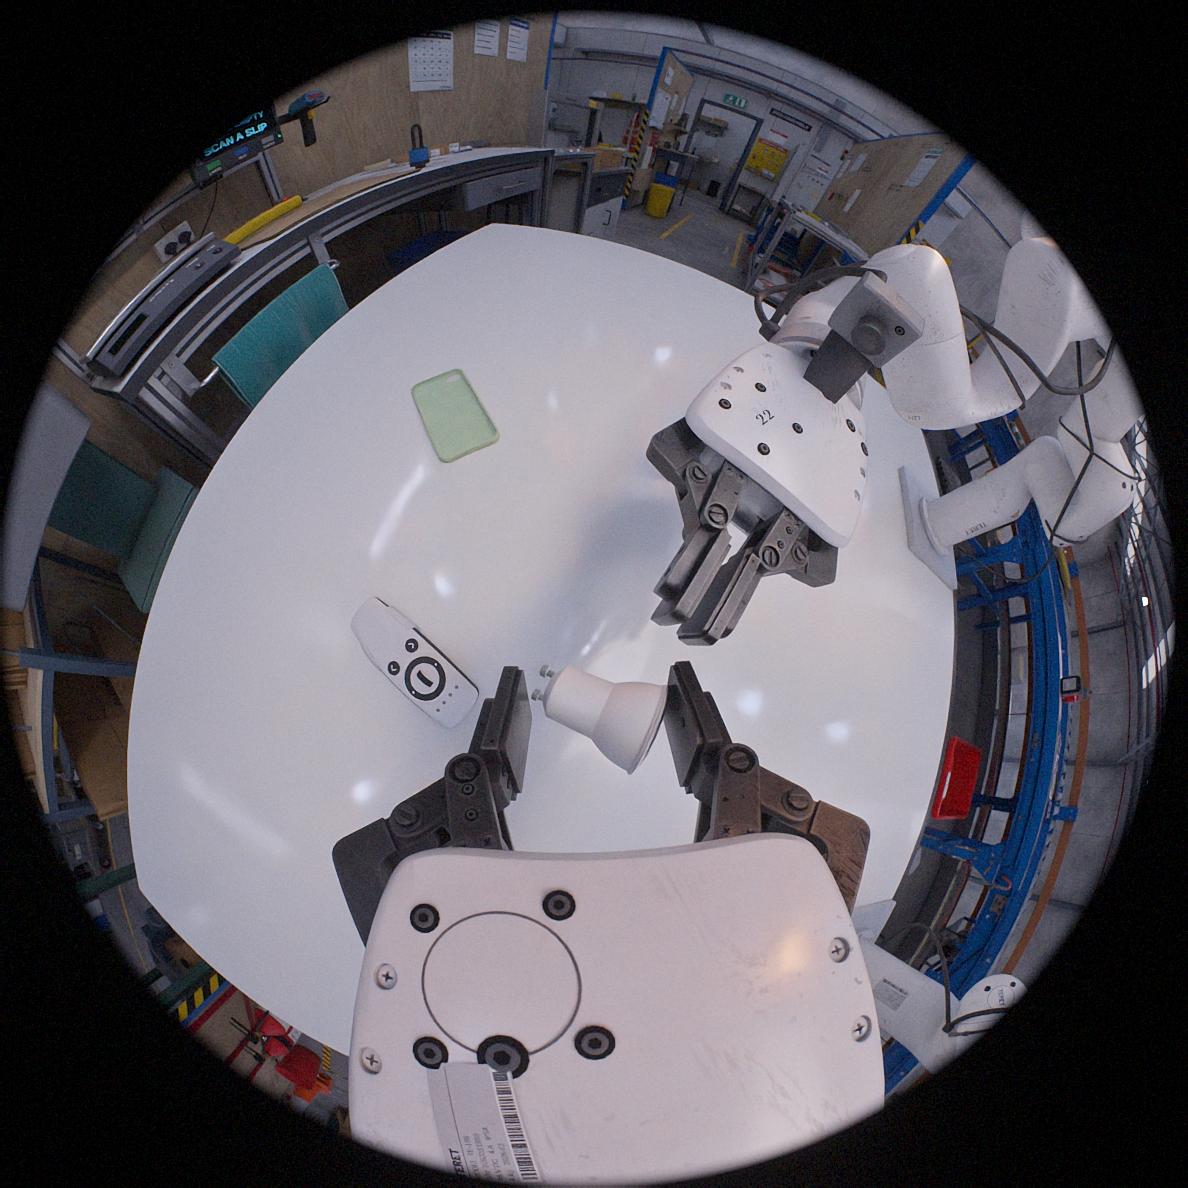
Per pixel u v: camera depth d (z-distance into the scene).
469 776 0.078
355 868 0.053
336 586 0.260
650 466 0.333
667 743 0.274
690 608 0.111
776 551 0.120
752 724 0.289
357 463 0.289
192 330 0.151
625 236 1.798
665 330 0.402
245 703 0.217
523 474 0.310
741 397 0.119
